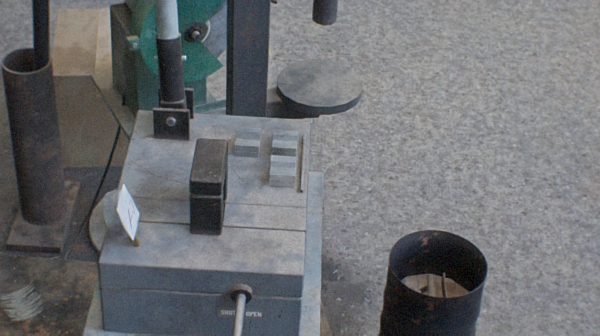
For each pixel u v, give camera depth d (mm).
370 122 3243
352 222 2881
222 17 2275
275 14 3716
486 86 3426
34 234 2748
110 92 2593
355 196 2967
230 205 1705
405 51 3568
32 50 2587
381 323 2342
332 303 2641
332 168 3059
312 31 3639
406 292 2199
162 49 1767
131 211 1601
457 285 2367
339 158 3097
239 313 1569
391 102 3331
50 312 2105
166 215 1679
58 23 3025
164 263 1595
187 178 1753
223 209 1714
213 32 2287
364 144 3155
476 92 3397
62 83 2839
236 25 1989
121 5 2484
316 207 1938
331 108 2085
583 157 3156
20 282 2166
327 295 2661
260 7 1976
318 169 3053
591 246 2850
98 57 2898
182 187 1735
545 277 2749
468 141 3191
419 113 3292
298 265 1605
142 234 1643
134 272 1599
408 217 2908
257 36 2012
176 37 1765
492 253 2810
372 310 2628
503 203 2973
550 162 3129
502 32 3693
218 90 3338
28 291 2147
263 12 1984
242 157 1804
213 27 2280
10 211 2851
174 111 1796
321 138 3168
